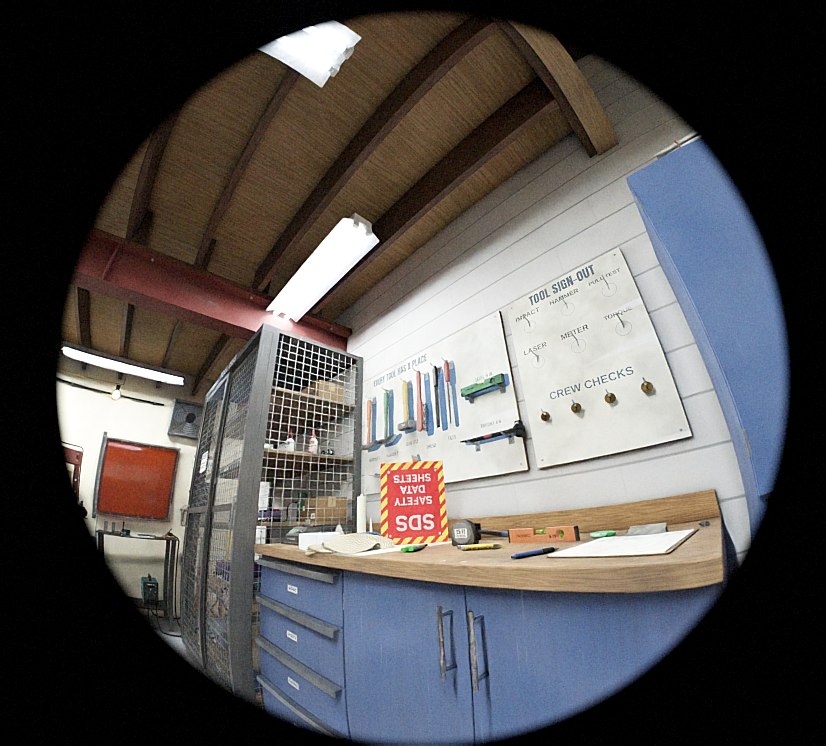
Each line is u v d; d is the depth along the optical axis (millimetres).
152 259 1634
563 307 1273
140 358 3215
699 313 588
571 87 1050
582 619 474
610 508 975
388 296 2294
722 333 549
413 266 2159
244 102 1227
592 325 1169
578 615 481
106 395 2951
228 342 2627
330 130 1412
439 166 1584
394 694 689
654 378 975
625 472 988
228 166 1506
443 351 1712
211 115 1245
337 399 2267
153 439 3184
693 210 626
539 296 1367
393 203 1828
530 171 1602
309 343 2047
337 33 828
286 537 1423
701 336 681
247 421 1607
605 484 1023
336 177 1453
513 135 1262
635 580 410
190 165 1457
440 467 1309
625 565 427
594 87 1407
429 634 673
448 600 664
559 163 1476
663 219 675
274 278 2325
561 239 1375
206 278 1847
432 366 1745
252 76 1124
